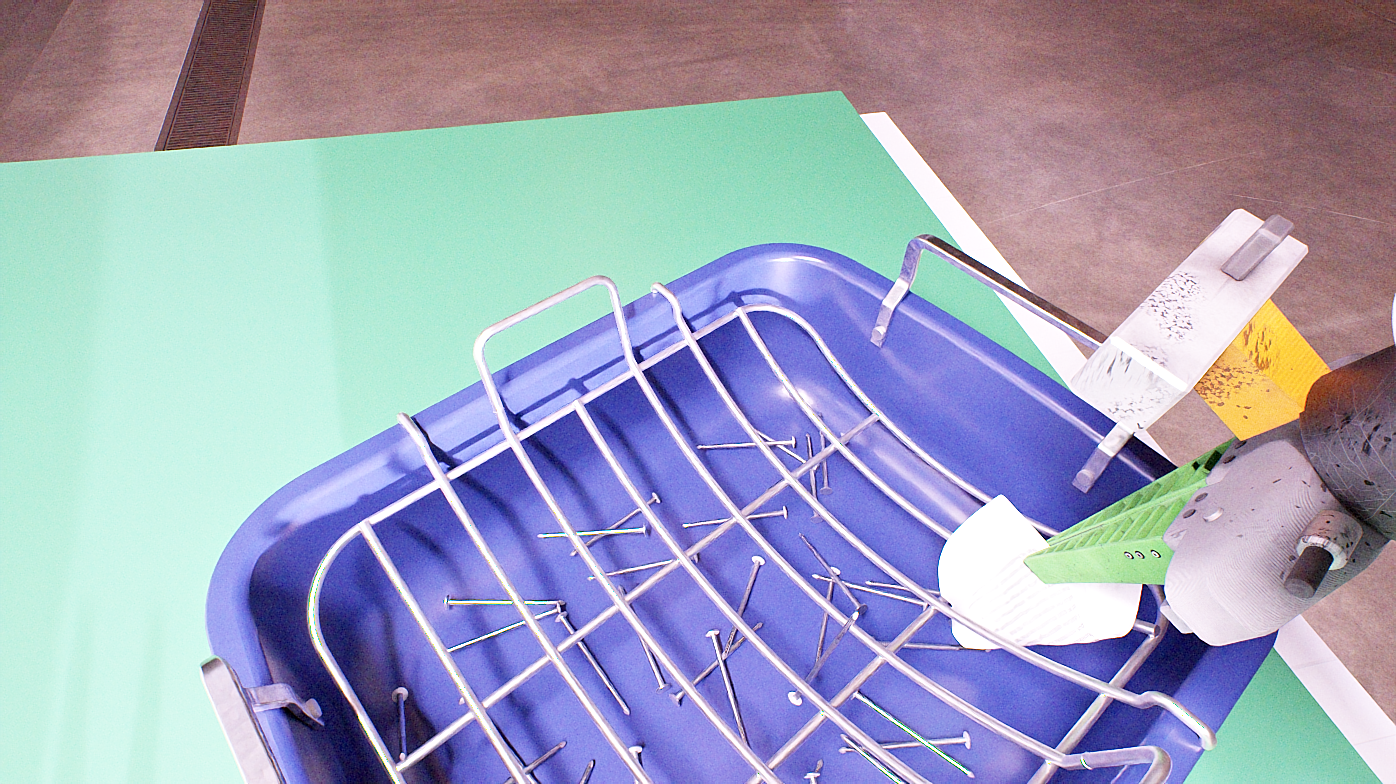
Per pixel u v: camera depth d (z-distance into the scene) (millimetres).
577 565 445
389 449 369
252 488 477
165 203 671
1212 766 384
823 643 418
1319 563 205
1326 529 210
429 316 586
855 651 415
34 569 438
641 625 373
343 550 377
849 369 503
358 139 751
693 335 451
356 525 359
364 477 364
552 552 451
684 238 660
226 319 577
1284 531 217
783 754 333
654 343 455
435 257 633
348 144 745
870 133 787
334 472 359
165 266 616
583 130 776
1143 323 226
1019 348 579
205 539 453
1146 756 253
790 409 528
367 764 352
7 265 610
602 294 608
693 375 497
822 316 496
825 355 482
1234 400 240
